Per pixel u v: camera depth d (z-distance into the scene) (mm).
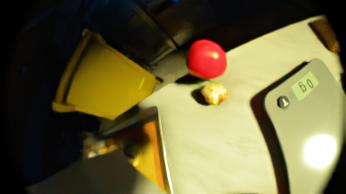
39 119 1311
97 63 762
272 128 89
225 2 816
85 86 715
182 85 203
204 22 1110
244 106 123
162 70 1704
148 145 199
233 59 153
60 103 472
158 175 161
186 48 1538
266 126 96
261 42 123
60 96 462
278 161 68
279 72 96
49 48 894
